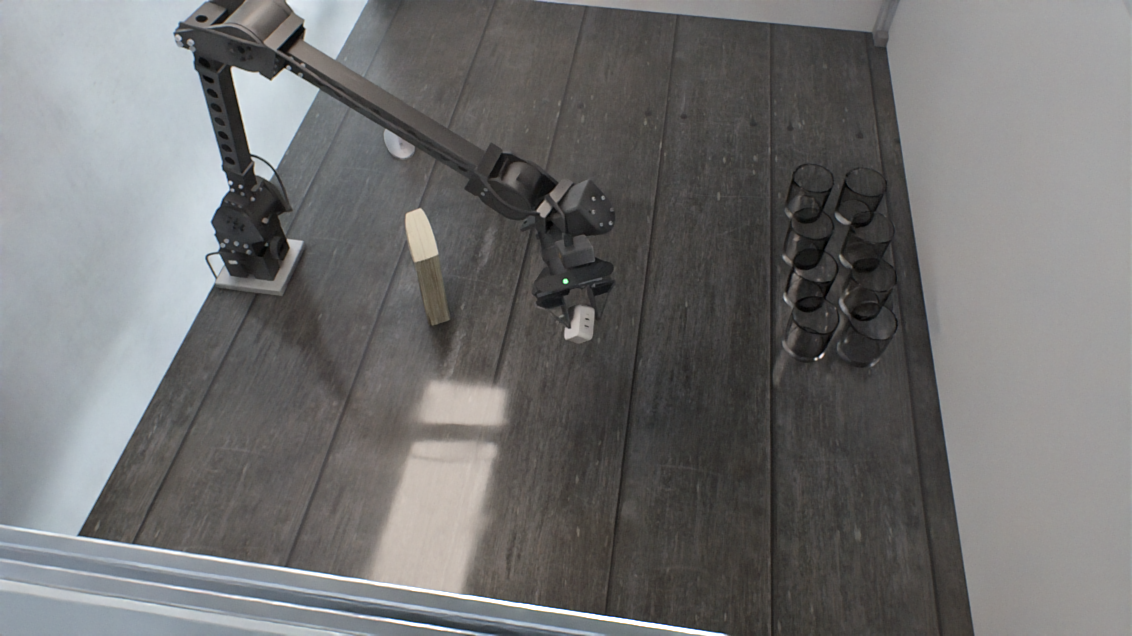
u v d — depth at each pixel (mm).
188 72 1785
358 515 1215
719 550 1190
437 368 1377
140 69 1618
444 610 451
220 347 1397
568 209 1096
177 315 1847
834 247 1559
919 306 1474
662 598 1146
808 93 1847
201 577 464
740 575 1168
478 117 1779
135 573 468
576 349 1405
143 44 1619
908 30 1792
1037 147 1112
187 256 1861
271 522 1206
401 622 447
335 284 1486
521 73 1877
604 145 1729
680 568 1173
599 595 1147
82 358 1540
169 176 1756
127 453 1272
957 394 1280
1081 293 955
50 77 1381
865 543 1199
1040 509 987
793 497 1242
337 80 1060
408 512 1219
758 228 1587
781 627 1124
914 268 1530
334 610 452
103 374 1607
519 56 1917
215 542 1186
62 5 1390
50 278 1433
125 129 1592
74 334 1511
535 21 2006
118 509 1215
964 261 1318
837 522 1219
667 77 1876
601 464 1272
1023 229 1123
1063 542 928
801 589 1157
